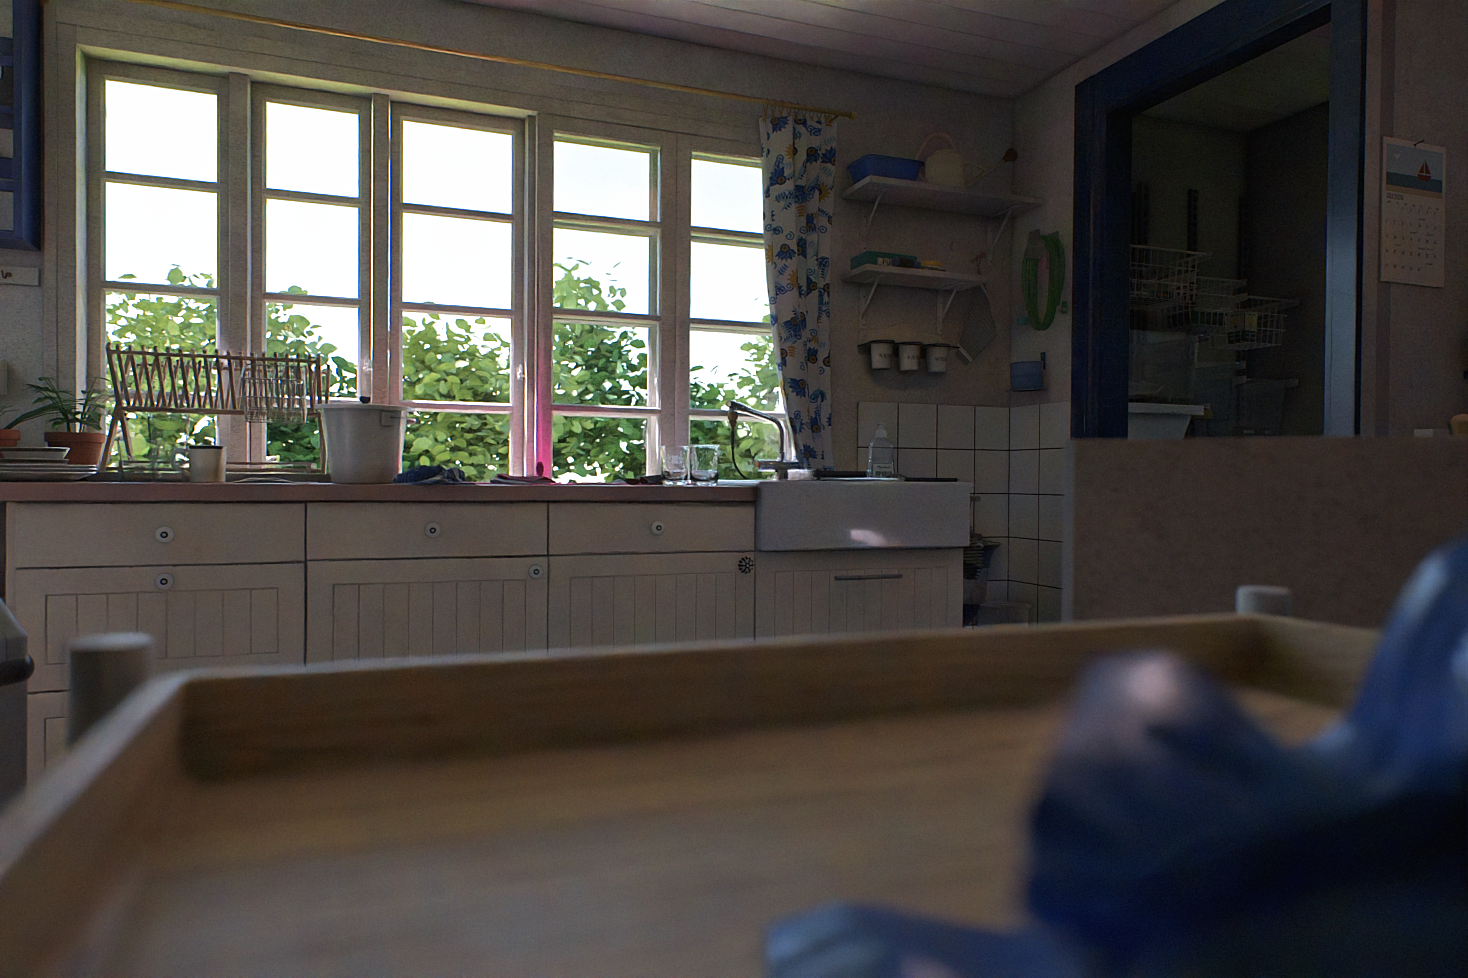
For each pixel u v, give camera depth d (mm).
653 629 2217
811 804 262
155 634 1862
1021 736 334
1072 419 3016
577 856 225
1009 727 346
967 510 2473
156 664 1863
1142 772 119
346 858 223
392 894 204
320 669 295
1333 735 212
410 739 303
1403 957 70
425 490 2024
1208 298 3575
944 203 3147
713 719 339
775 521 2283
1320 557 532
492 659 313
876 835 240
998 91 3258
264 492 1916
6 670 1130
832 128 2967
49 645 1802
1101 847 107
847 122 3104
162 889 206
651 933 187
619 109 2791
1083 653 397
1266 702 390
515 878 212
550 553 2131
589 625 2163
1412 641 185
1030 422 3222
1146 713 128
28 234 2251
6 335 2312
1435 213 2224
